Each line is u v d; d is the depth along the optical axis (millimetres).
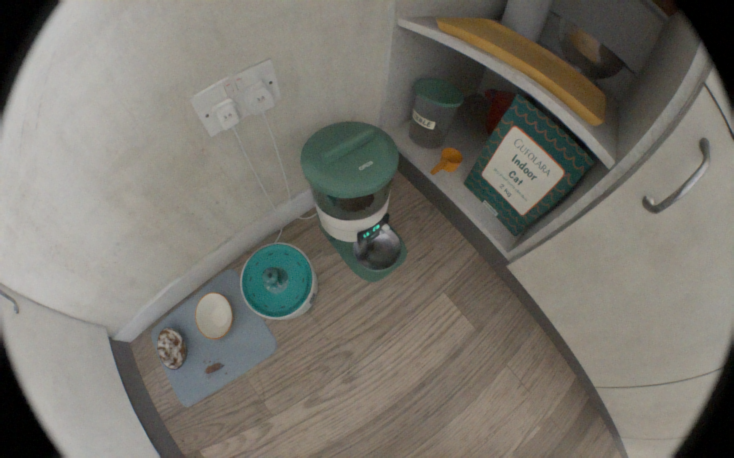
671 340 111
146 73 170
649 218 151
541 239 378
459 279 627
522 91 621
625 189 176
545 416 420
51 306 148
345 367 518
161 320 521
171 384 430
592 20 240
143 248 360
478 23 363
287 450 399
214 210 461
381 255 639
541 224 397
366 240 561
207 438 375
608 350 272
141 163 257
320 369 513
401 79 503
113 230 272
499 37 339
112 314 360
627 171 174
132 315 433
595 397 388
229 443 382
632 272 198
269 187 537
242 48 251
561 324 393
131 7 77
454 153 576
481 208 536
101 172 197
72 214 172
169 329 483
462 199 545
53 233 138
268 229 636
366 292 606
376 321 573
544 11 301
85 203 192
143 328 485
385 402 479
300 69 350
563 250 323
